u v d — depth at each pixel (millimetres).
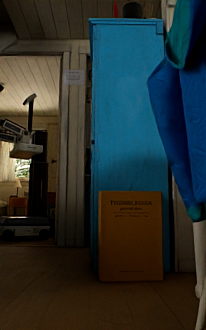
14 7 2603
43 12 2675
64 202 2831
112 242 1418
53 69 4239
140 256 1414
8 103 5583
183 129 840
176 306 1011
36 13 2688
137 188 1675
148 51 1804
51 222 3828
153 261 1412
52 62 4037
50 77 4495
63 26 2886
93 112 1743
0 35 3070
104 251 1411
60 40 3107
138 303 1048
